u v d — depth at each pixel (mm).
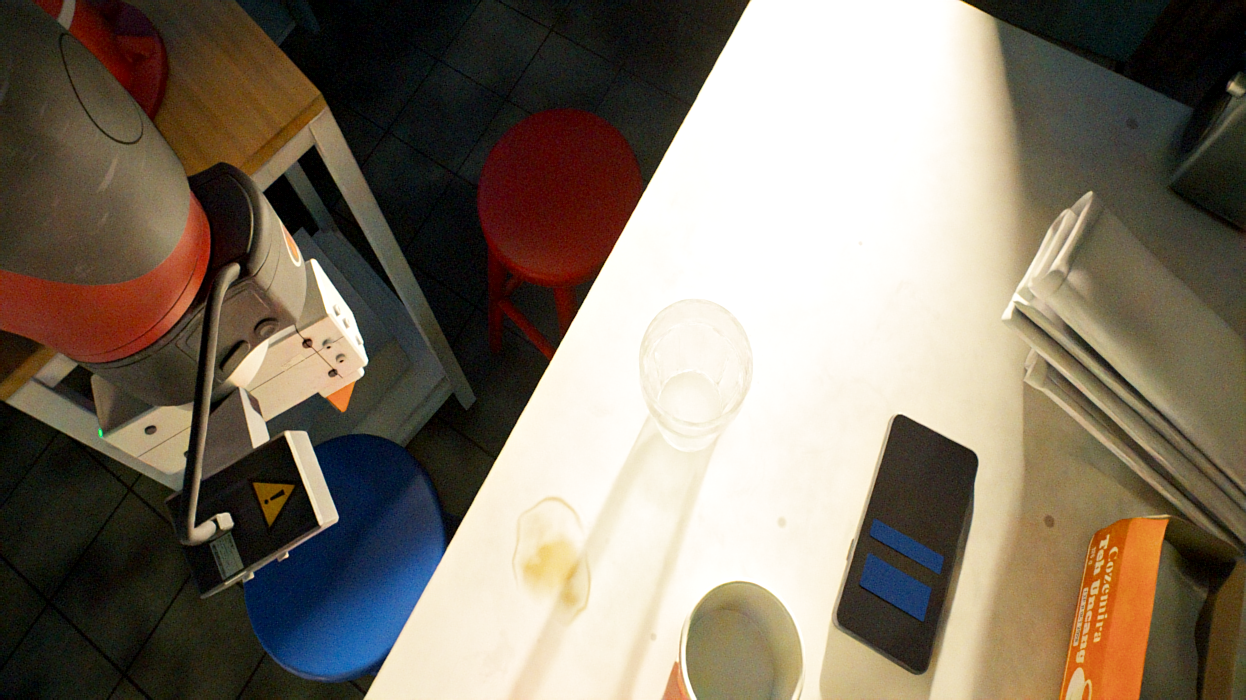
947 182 665
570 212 1024
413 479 894
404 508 883
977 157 674
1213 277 624
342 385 474
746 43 729
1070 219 575
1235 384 551
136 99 705
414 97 1660
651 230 656
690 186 672
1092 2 1555
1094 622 500
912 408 591
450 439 1373
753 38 731
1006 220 650
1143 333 543
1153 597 459
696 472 578
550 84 1662
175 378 346
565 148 1063
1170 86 1611
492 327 1345
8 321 279
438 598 549
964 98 698
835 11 740
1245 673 516
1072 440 578
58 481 1366
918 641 520
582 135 1068
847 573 538
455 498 1333
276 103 717
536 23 1728
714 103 704
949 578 535
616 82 1659
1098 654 483
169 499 356
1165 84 1613
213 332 321
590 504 571
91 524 1336
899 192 663
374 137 1624
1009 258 636
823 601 541
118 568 1306
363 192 840
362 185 832
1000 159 672
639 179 1038
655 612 541
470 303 1472
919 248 642
